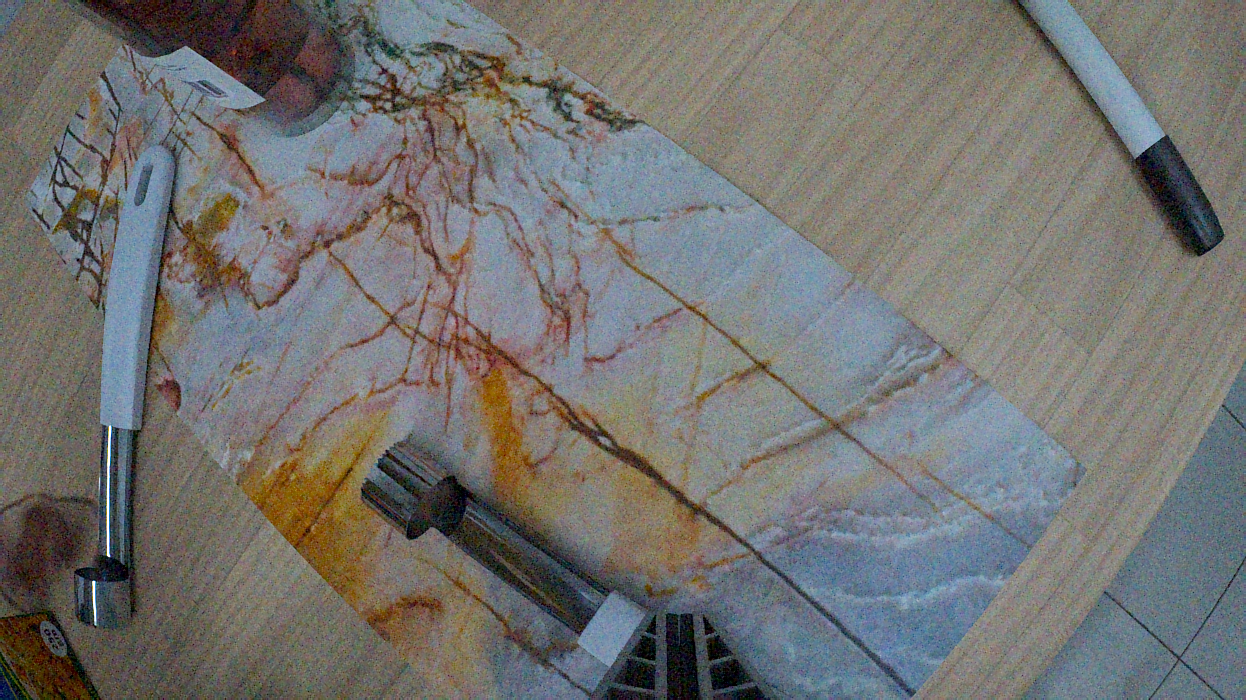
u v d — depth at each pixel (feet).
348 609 1.040
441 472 0.969
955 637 0.897
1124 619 3.359
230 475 1.091
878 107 0.995
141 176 1.148
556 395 1.020
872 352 0.958
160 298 1.151
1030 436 0.910
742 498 0.965
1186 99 0.916
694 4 1.055
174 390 1.126
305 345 1.091
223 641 1.070
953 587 0.906
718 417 0.982
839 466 0.949
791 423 0.965
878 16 1.008
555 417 1.017
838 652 0.921
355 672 1.028
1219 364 0.872
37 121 1.274
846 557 0.934
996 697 0.880
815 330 0.973
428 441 1.042
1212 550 3.302
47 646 1.070
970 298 0.947
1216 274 0.886
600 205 1.039
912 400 0.943
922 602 0.911
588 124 1.055
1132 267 0.911
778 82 1.022
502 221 1.060
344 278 1.092
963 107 0.975
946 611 0.904
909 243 0.969
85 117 1.238
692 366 0.994
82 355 1.178
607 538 0.988
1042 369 0.921
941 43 0.989
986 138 0.965
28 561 1.159
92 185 1.212
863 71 1.004
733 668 0.386
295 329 1.097
